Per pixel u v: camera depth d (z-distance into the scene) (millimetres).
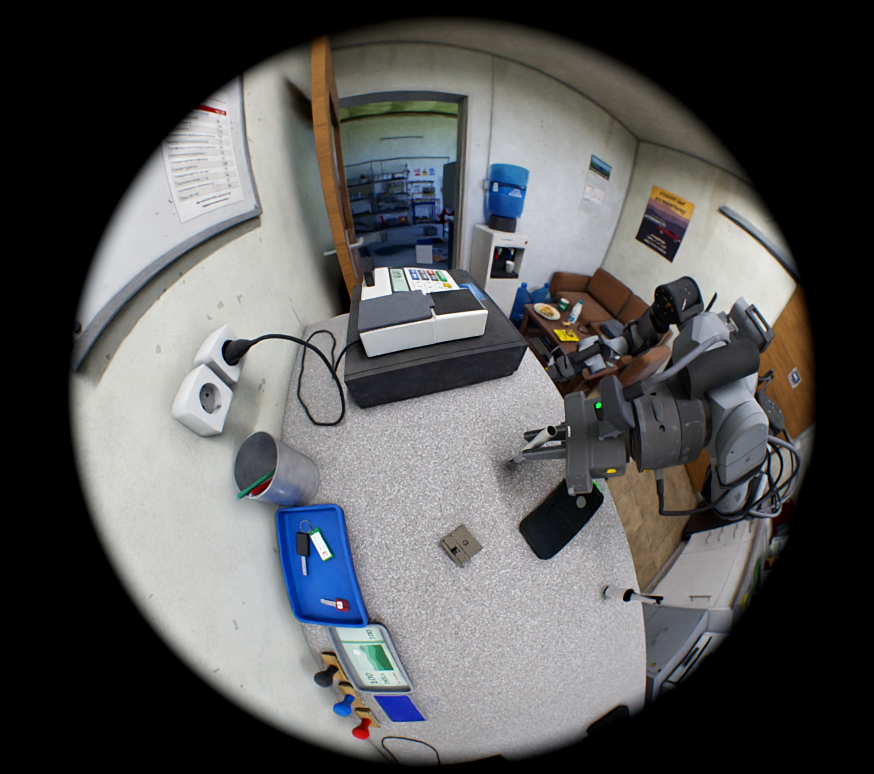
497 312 406
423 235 4213
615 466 136
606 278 1442
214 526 106
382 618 169
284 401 378
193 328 129
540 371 438
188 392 104
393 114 1990
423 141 3041
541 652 115
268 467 260
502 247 1217
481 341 350
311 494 265
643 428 118
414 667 112
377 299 314
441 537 254
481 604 189
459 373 366
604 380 131
